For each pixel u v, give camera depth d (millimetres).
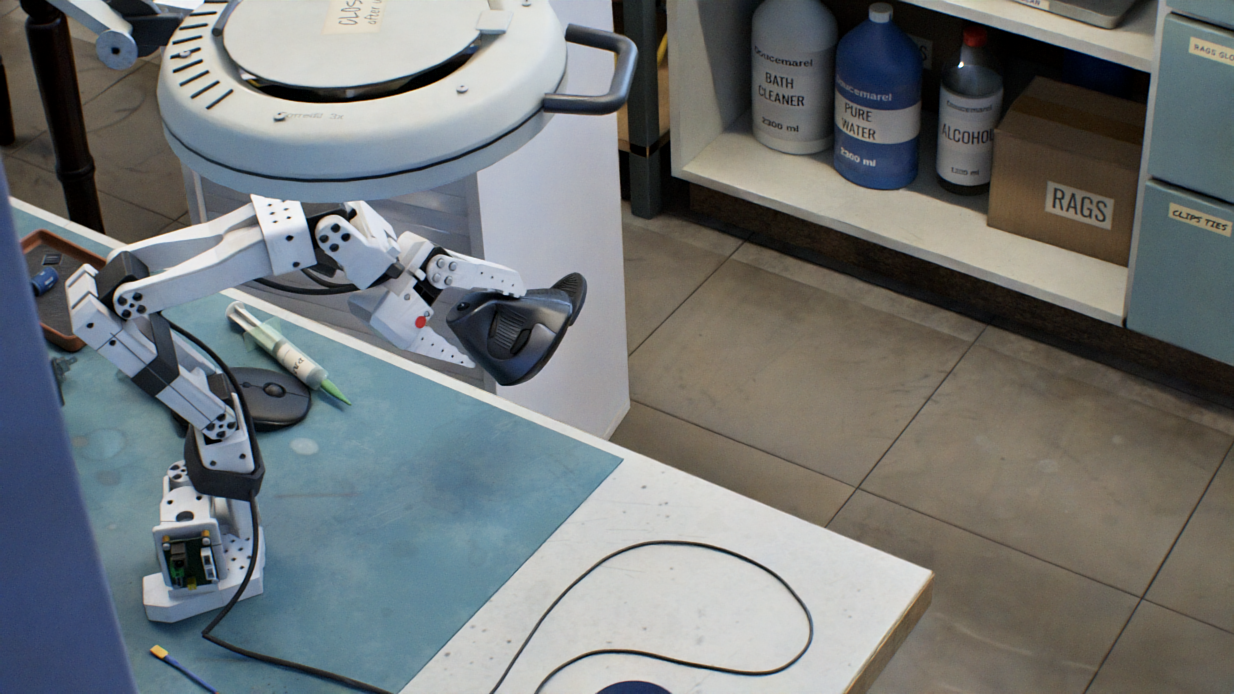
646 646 1335
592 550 1409
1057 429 2680
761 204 2965
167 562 1329
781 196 2949
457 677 1320
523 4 1029
